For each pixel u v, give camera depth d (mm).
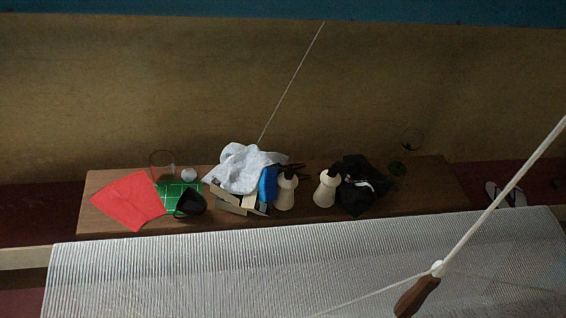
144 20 1318
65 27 1289
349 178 1378
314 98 1697
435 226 951
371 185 1370
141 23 1324
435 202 1410
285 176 1208
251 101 1652
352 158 1458
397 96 1768
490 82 1799
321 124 1820
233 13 450
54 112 1527
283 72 1570
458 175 2294
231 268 822
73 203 1861
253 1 443
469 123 1989
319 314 507
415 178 1476
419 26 1514
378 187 1361
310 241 881
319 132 1856
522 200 2203
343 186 1354
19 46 1309
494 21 516
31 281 775
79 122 1583
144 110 1593
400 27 1503
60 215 1810
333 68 1595
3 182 1755
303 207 1326
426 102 1827
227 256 834
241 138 1801
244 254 842
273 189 1215
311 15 468
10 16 1233
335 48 1526
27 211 1803
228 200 1242
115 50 1380
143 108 1585
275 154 1260
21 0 400
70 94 1480
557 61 1770
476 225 442
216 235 863
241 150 1312
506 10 507
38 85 1429
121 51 1386
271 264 839
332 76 1625
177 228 1220
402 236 921
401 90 1745
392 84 1711
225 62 1491
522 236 1008
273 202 1298
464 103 1874
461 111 1912
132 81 1484
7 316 1496
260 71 1548
